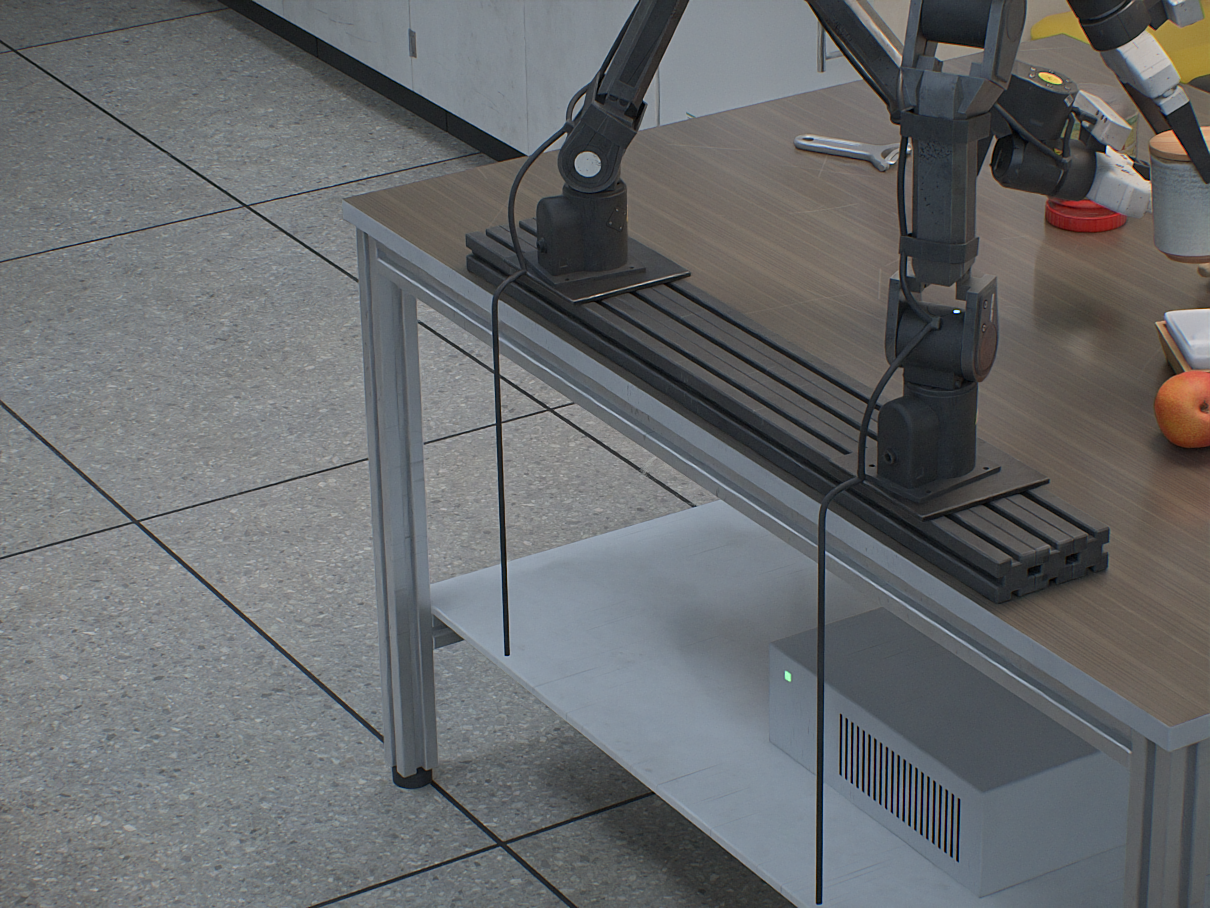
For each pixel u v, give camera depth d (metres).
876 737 3.460
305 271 5.510
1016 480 2.975
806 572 4.006
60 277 5.508
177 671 4.310
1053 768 3.356
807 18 4.884
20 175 5.936
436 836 3.941
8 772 4.093
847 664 3.554
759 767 3.604
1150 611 2.850
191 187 5.866
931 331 2.921
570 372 3.416
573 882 3.846
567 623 3.904
